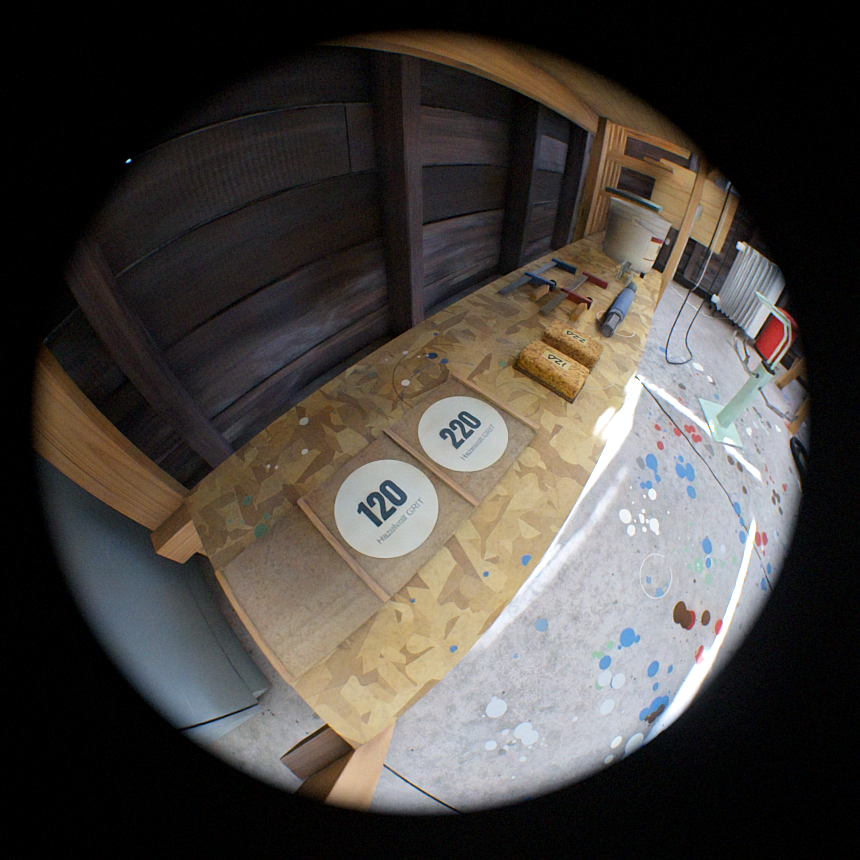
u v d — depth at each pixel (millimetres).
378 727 183
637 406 751
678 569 450
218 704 207
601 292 685
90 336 247
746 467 580
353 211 520
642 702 283
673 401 764
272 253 453
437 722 329
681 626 364
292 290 538
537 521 321
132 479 253
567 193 1069
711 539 473
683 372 858
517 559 295
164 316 353
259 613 247
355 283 653
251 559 285
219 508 330
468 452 372
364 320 750
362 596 268
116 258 228
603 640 394
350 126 367
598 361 496
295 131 311
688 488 570
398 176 460
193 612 344
